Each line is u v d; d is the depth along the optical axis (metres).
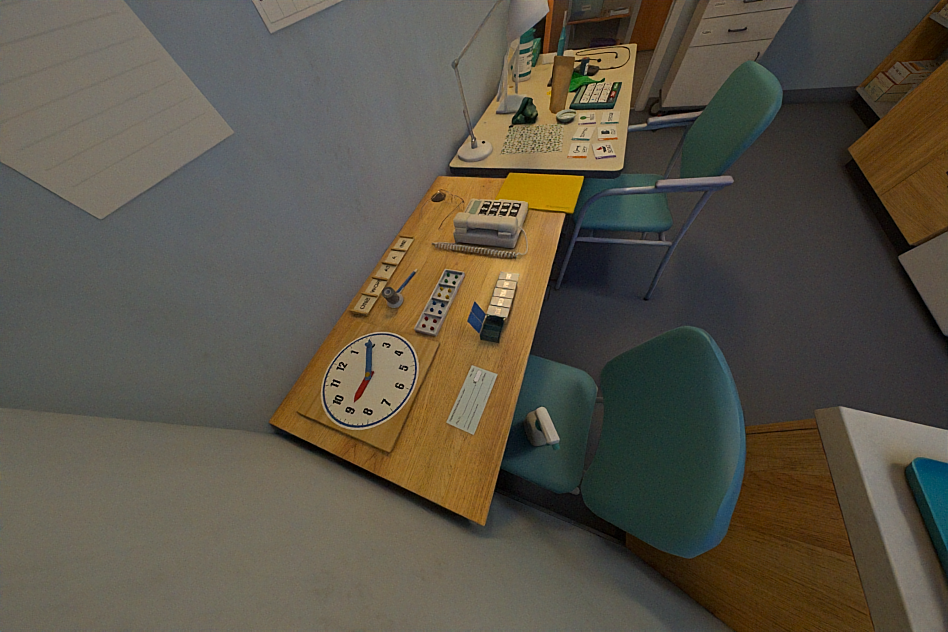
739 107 0.840
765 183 1.708
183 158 0.353
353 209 0.656
